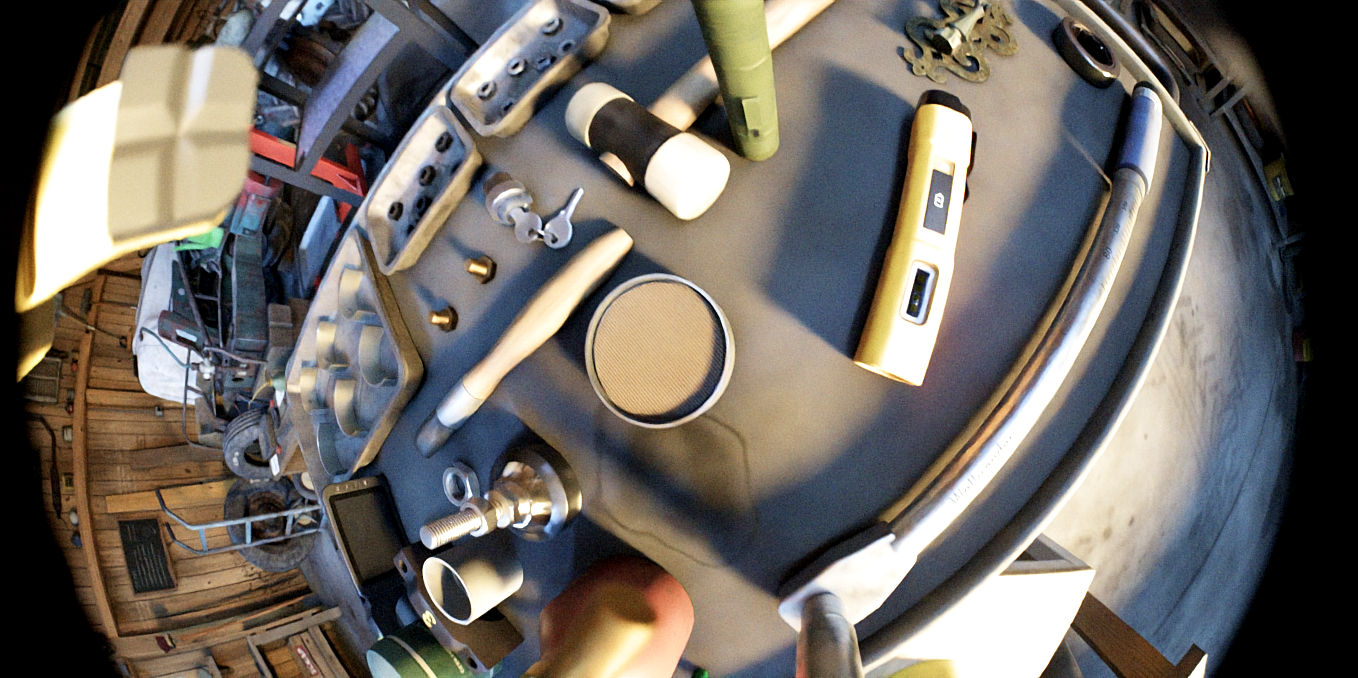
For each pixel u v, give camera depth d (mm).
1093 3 107
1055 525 639
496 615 226
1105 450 601
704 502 190
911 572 151
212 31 1666
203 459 1515
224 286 1200
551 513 194
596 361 198
